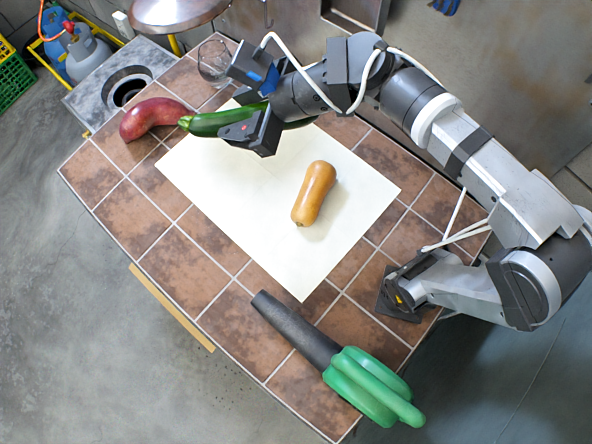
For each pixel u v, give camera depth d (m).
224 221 0.707
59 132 1.746
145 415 1.257
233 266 0.677
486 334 0.776
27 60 1.994
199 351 1.354
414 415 0.408
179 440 1.225
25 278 1.455
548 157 0.499
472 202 0.716
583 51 0.339
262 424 1.253
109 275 1.464
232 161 0.754
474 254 0.677
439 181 0.734
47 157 1.691
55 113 1.798
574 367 0.386
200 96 0.821
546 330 0.522
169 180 0.744
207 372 1.325
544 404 0.392
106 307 1.414
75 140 1.721
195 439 1.228
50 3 1.752
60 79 1.483
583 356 0.383
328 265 0.674
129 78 1.104
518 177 0.262
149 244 0.694
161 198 0.729
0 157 1.708
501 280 0.265
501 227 0.268
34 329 1.370
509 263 0.251
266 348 0.623
